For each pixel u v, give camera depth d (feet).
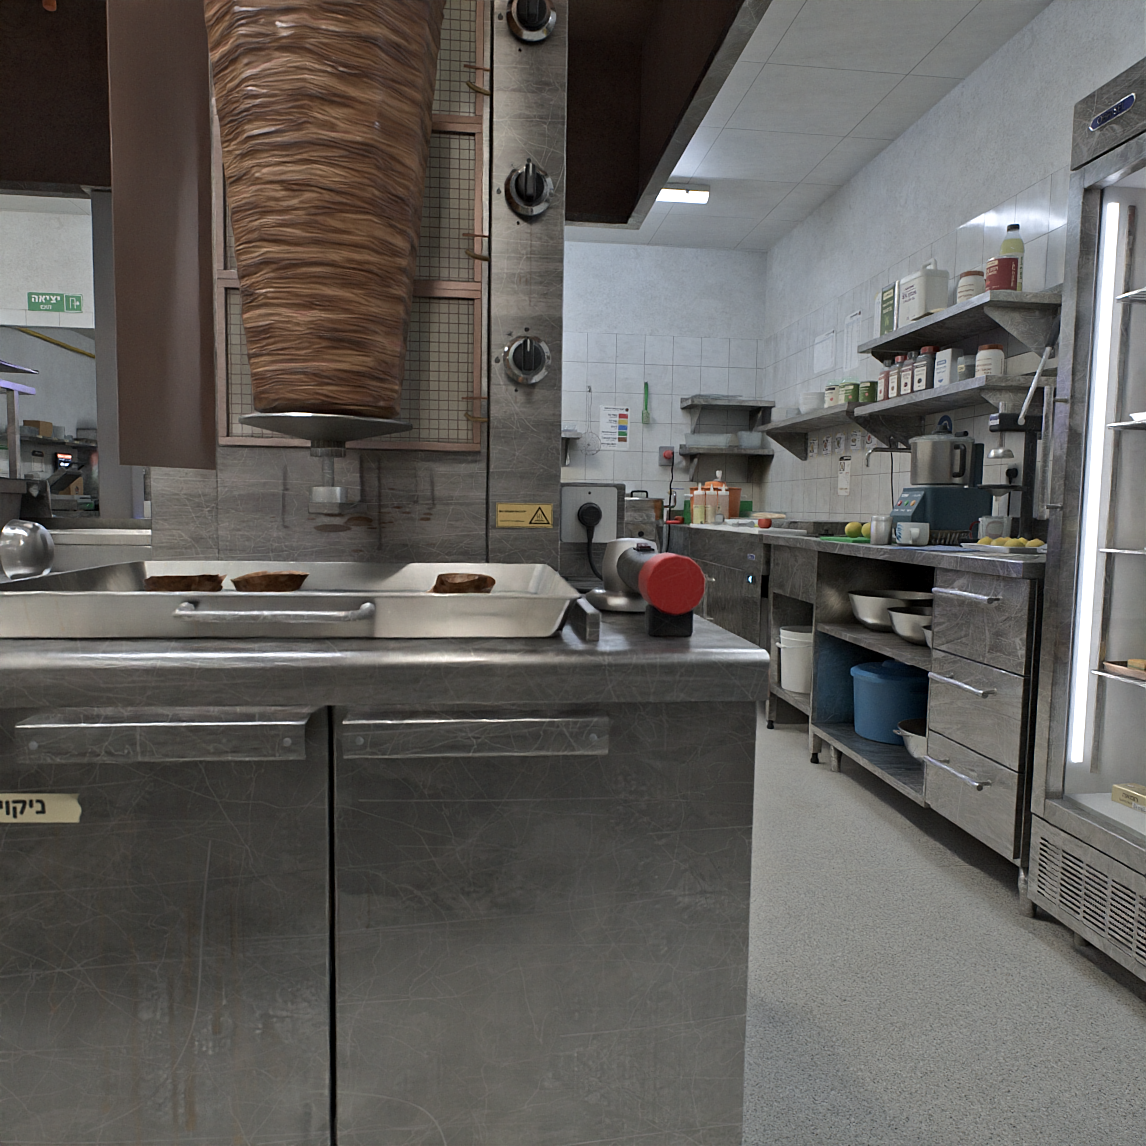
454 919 2.266
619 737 2.277
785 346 18.371
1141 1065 5.202
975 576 7.415
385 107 2.662
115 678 2.053
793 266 17.938
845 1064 5.163
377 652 2.142
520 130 3.381
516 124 3.377
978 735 7.352
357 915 2.235
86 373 27.869
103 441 8.738
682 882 2.331
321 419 2.696
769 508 19.303
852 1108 4.784
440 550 3.665
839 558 10.912
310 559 3.605
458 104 3.475
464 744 2.131
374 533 3.627
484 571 3.469
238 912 2.198
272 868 2.199
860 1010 5.725
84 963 2.164
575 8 8.702
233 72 2.605
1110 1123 4.701
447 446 3.565
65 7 8.686
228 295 3.434
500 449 3.474
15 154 8.743
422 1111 2.299
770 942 6.603
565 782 2.270
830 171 14.874
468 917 2.270
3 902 2.129
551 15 3.312
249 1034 2.227
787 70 11.481
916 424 12.663
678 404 19.636
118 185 3.122
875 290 14.208
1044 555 7.731
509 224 3.406
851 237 15.143
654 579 2.370
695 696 2.224
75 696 2.045
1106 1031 5.539
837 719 11.088
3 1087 2.166
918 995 5.914
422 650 2.165
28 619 2.207
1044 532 9.769
